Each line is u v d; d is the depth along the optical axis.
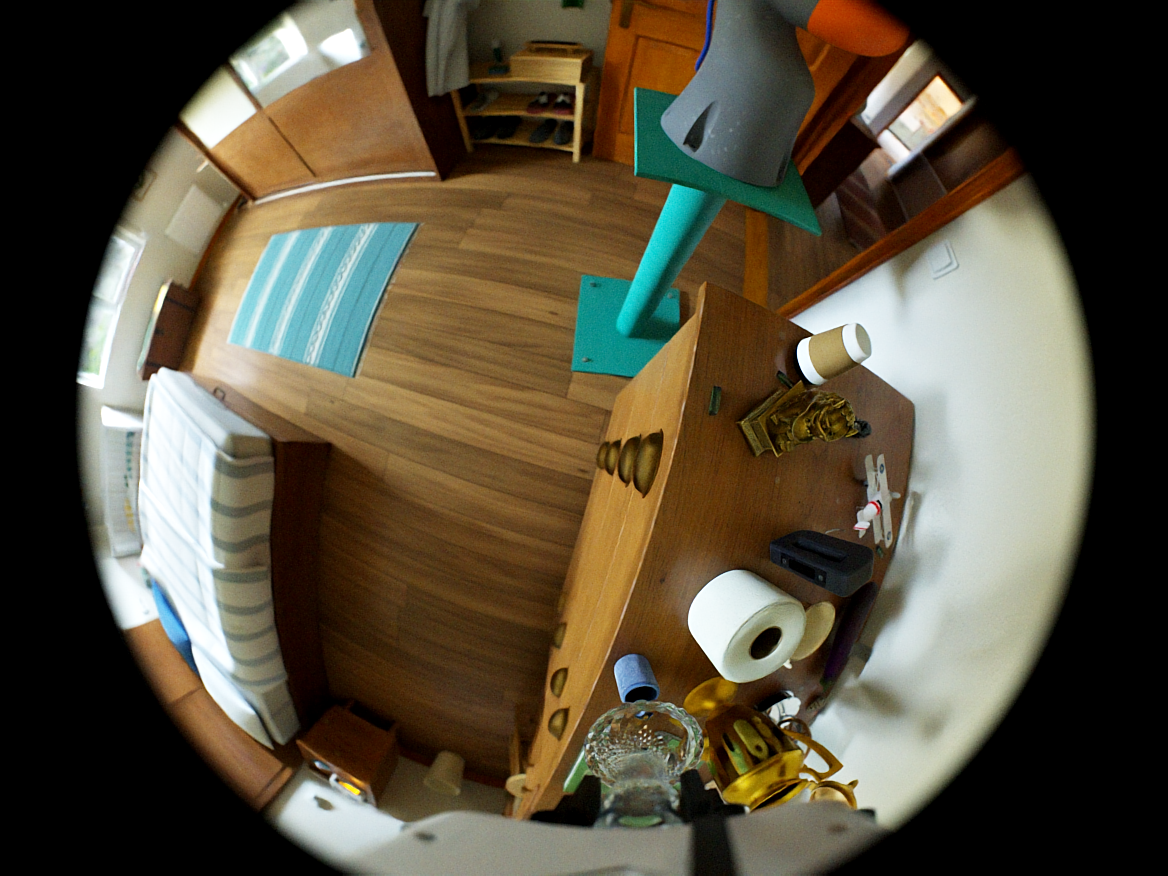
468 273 1.273
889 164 1.885
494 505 1.200
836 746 0.215
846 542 0.244
